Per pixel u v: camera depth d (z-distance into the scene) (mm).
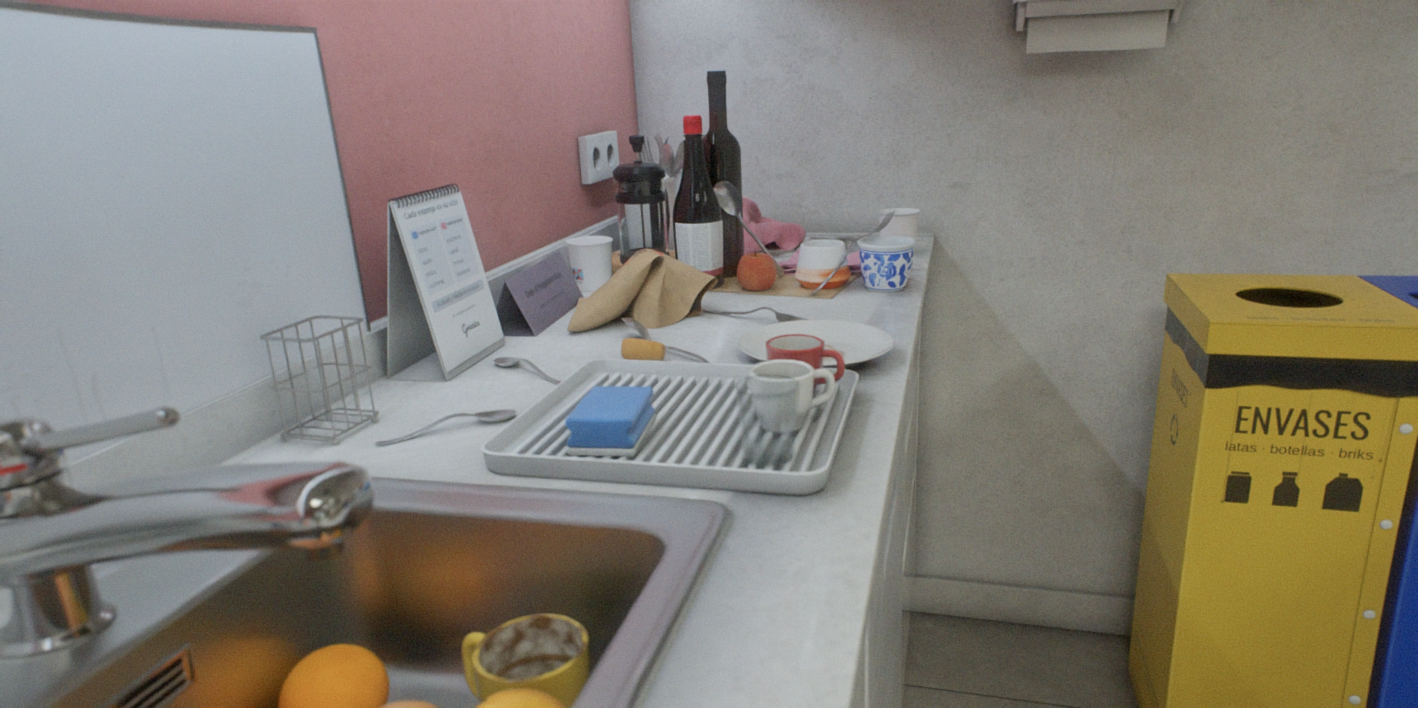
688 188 1426
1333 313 1401
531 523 747
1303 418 1406
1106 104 1731
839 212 1902
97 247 738
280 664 726
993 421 1969
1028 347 1903
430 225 1080
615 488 788
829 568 654
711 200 1434
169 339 802
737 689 533
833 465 819
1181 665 1575
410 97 1151
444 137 1226
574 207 1637
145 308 779
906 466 1554
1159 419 1722
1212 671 1566
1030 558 2050
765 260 1424
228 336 864
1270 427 1421
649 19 1868
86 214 729
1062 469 1969
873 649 930
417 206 1061
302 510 540
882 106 1818
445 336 1078
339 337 1013
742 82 1864
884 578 1064
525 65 1441
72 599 601
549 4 1516
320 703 692
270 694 717
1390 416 1379
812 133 1864
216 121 842
